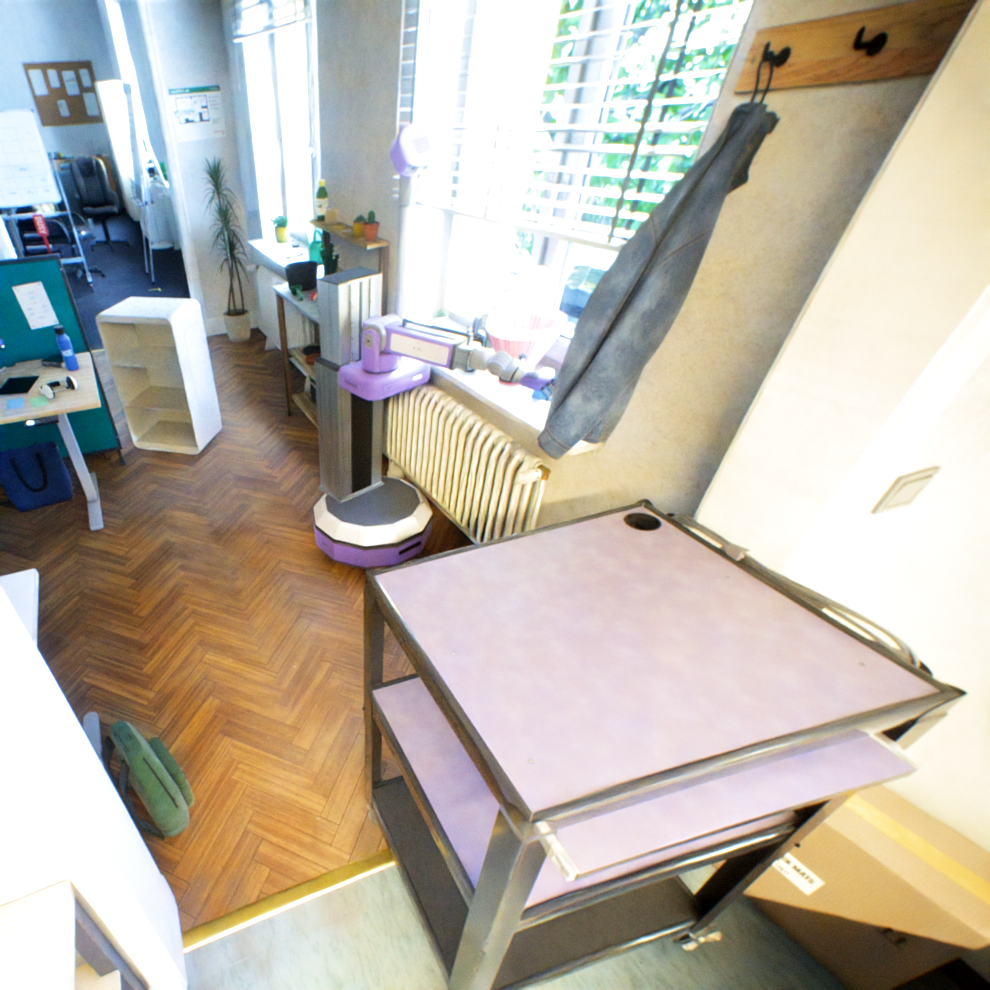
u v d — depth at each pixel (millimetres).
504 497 2349
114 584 2890
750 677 909
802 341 1086
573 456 2121
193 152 4976
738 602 1029
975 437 1122
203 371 3735
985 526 1196
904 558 1316
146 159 8708
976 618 1246
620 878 1055
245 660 2425
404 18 2462
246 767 2036
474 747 853
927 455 1112
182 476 3693
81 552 3125
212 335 5867
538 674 938
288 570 2871
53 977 951
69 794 932
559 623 1020
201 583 2844
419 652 985
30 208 7438
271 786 1973
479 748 840
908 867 1300
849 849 1351
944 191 899
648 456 1823
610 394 1607
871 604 1394
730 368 1534
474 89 2478
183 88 4726
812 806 1119
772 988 1501
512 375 2000
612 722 862
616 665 941
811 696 878
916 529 1279
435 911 1472
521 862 819
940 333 931
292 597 2711
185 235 5282
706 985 1507
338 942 1611
